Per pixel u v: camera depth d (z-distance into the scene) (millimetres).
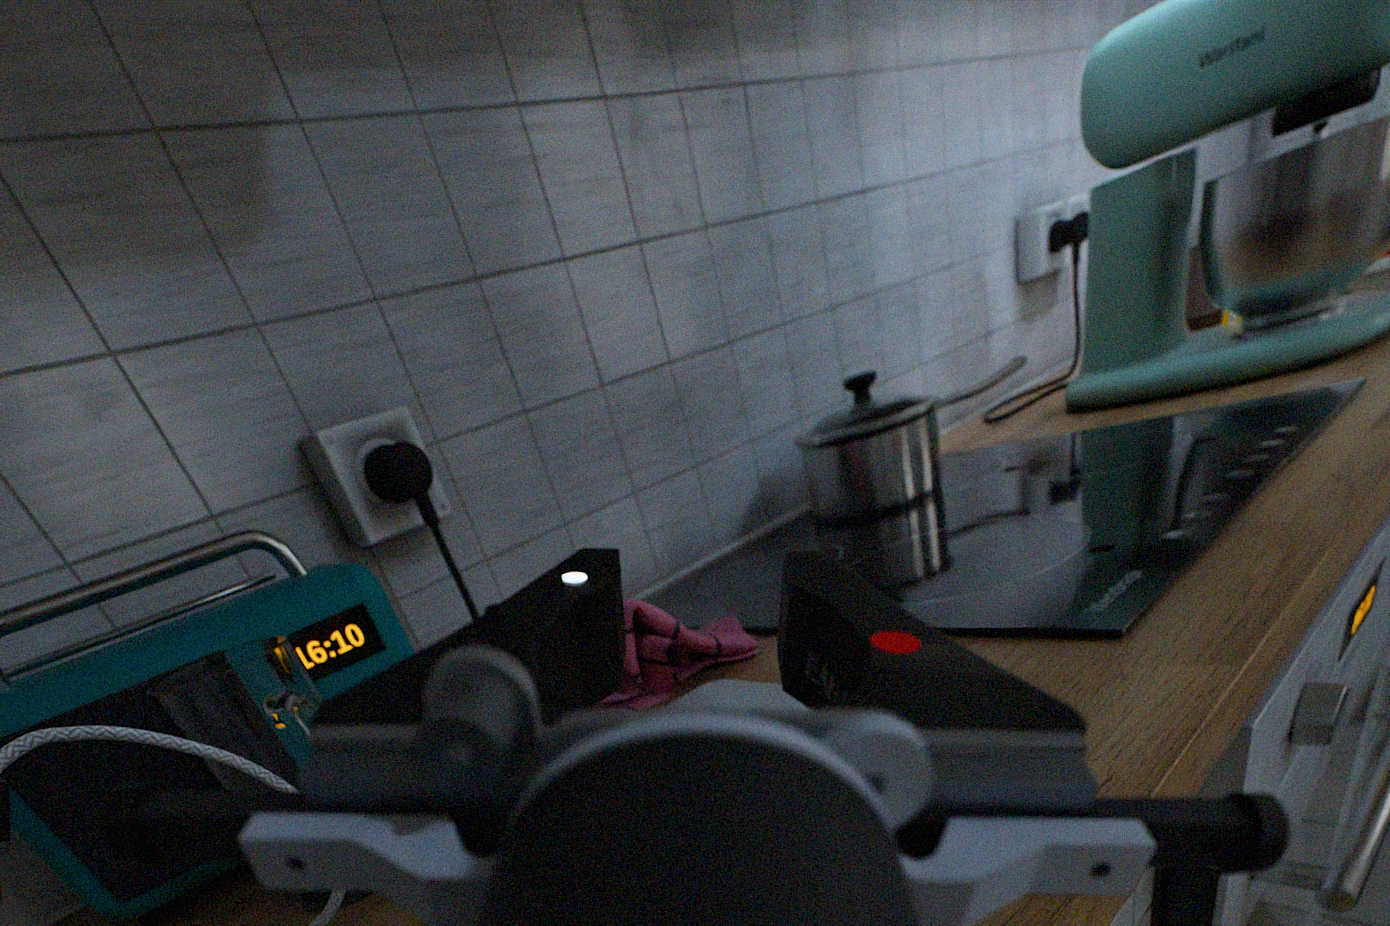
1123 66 842
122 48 475
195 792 116
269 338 557
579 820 79
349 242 578
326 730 116
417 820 111
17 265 466
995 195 1121
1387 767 565
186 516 548
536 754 115
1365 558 545
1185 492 603
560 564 166
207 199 517
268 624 465
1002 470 841
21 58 448
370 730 116
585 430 750
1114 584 493
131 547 531
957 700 123
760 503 940
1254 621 413
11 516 487
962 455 970
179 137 501
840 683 154
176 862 474
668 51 719
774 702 460
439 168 608
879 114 923
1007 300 1209
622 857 71
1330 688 489
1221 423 739
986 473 851
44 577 504
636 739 87
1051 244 1178
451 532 683
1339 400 685
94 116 474
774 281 871
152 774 452
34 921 550
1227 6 769
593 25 666
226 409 549
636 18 691
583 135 681
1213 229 848
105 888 458
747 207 821
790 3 799
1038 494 720
